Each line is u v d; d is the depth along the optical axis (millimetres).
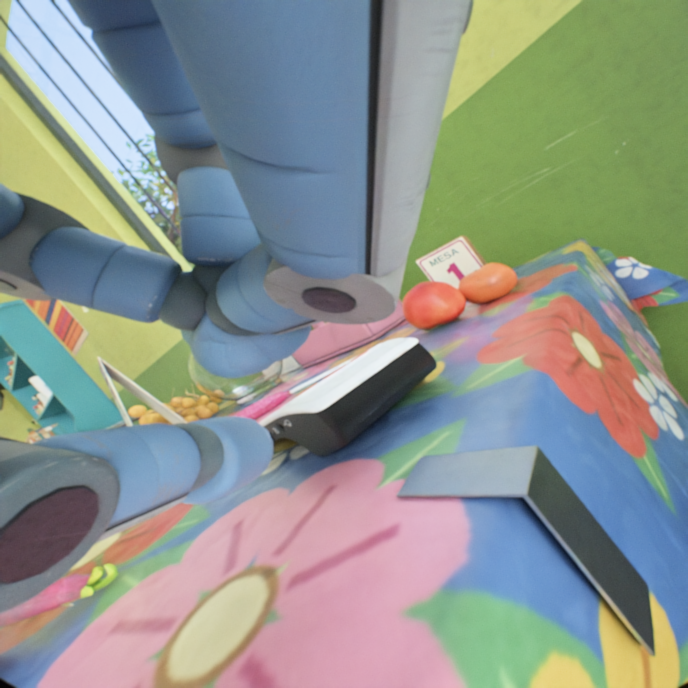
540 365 131
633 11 409
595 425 125
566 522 74
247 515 129
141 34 55
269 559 94
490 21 476
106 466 50
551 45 456
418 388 177
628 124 454
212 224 78
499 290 310
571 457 100
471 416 117
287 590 79
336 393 131
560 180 516
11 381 2512
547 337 156
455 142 561
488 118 525
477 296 318
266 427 171
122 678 78
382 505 92
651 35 411
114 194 1228
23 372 2407
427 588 61
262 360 92
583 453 107
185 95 63
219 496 83
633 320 337
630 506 107
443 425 121
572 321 185
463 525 71
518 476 75
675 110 429
